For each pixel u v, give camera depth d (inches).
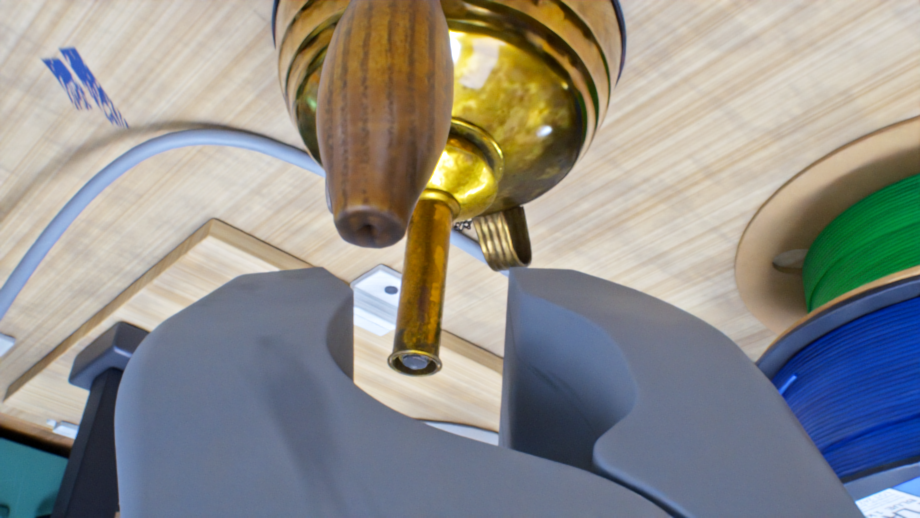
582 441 5.36
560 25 11.77
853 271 15.44
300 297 5.61
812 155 15.14
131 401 4.09
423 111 6.86
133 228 17.99
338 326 5.32
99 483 18.96
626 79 14.04
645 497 3.66
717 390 4.37
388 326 19.08
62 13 13.68
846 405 13.46
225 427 3.91
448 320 20.03
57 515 18.66
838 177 15.35
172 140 15.15
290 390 4.21
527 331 5.86
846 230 15.78
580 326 5.26
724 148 15.13
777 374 15.26
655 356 4.69
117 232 18.13
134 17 13.65
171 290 18.82
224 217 17.51
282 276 6.30
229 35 13.82
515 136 12.22
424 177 6.89
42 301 20.45
